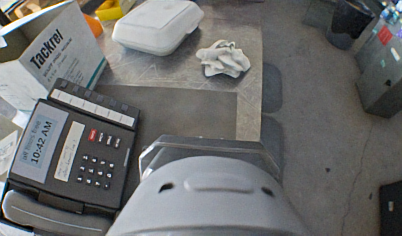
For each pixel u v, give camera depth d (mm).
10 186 153
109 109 296
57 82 245
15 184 155
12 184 156
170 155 116
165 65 438
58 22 245
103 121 283
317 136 1428
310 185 1219
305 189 1206
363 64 1840
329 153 1347
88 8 2579
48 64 246
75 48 313
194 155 120
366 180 1206
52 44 245
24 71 201
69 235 167
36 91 257
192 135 340
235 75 405
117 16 576
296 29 2278
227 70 401
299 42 2108
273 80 1722
